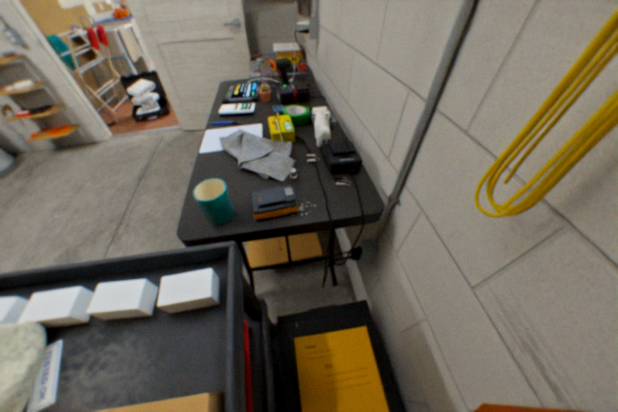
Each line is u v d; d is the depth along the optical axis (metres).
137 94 2.304
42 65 1.637
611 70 0.170
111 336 0.330
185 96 2.043
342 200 0.621
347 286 1.214
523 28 0.232
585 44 0.183
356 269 1.104
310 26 1.103
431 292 0.503
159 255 0.384
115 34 2.524
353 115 0.844
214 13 1.548
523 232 0.275
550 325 0.250
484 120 0.309
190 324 0.348
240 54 1.774
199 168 0.717
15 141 2.030
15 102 1.781
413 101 0.470
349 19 0.721
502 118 0.281
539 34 0.218
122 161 1.986
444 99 0.380
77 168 1.928
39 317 0.306
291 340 0.748
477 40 0.293
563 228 0.228
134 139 2.251
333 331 0.768
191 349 0.324
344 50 0.818
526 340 0.283
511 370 0.309
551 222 0.239
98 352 0.314
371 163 0.751
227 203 0.536
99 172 1.881
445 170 0.409
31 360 0.275
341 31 0.813
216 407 0.254
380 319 0.855
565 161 0.176
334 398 0.615
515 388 0.303
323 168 0.713
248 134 0.775
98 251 1.335
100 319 0.347
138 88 2.327
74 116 1.999
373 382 0.640
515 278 0.293
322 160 0.741
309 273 1.266
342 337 0.729
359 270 1.056
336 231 1.439
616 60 0.166
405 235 0.595
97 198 1.657
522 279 0.283
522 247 0.279
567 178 0.218
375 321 0.915
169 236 1.422
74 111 1.965
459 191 0.382
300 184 0.663
